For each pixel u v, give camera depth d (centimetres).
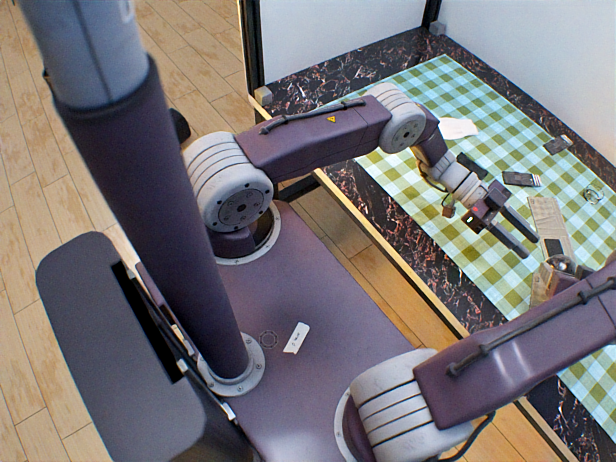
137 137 19.3
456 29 143.0
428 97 128.3
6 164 212.0
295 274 64.1
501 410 149.0
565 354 34.2
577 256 98.5
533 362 35.3
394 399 40.0
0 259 179.7
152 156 20.8
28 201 198.2
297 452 50.6
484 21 131.1
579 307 34.9
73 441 139.2
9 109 237.6
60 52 14.8
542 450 140.0
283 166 58.4
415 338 164.9
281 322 60.0
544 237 101.1
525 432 144.0
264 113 125.1
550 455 138.7
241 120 228.2
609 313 33.4
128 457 28.9
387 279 178.7
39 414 143.4
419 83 131.9
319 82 131.0
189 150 57.2
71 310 35.2
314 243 67.0
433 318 169.5
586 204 107.4
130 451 29.1
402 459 37.7
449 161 87.8
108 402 31.1
